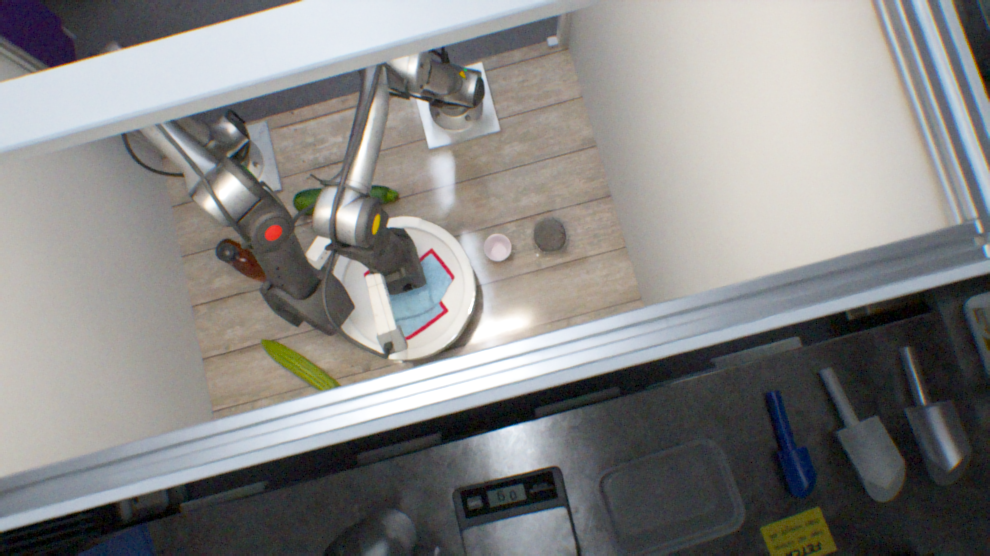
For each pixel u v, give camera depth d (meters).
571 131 1.366
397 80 0.910
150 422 1.113
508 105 1.379
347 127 1.391
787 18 0.498
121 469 0.343
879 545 1.152
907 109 0.392
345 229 0.848
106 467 0.343
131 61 0.347
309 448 0.335
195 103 0.347
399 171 1.374
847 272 0.336
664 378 2.087
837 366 1.191
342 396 0.337
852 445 1.163
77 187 1.084
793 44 0.499
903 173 0.411
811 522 1.161
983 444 1.163
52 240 0.988
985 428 1.394
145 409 1.109
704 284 0.879
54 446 0.883
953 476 1.124
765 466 1.177
